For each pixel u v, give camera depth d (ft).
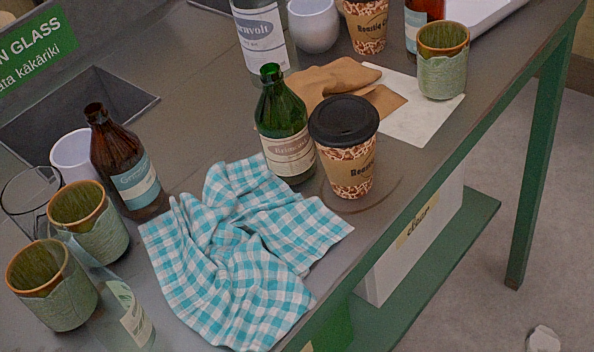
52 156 2.511
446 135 2.572
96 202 2.387
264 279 2.125
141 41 3.548
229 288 2.123
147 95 3.159
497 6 3.170
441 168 2.510
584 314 4.926
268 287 2.107
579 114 6.550
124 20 3.672
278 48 2.806
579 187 5.853
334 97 2.264
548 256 5.373
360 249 2.231
